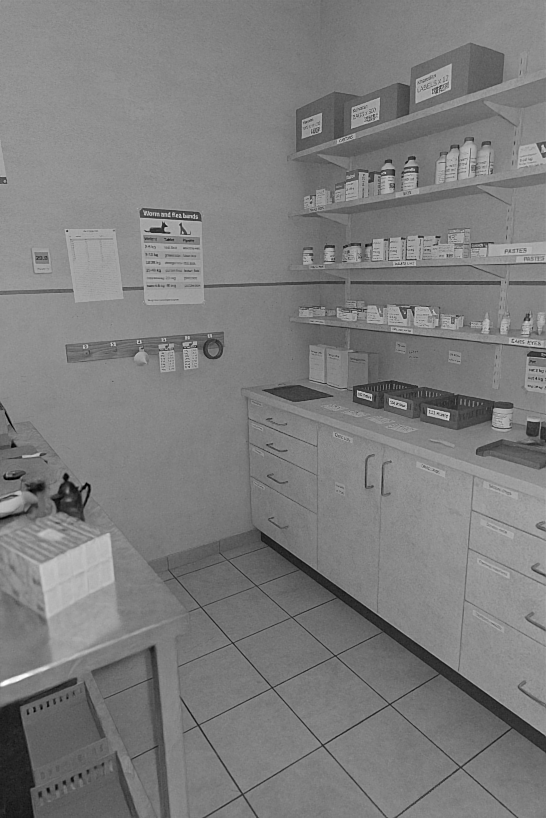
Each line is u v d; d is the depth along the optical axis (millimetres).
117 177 2267
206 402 2712
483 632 1739
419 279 2370
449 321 2050
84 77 2125
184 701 1913
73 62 2094
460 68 1810
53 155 2119
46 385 2274
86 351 2321
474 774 1614
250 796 1560
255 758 1682
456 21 2034
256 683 1991
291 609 2425
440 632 1900
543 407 1975
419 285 2374
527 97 1746
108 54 2155
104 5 2113
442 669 2003
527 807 1512
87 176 2202
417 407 2158
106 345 2364
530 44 1818
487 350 2136
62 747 1450
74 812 1273
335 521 2327
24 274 2146
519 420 2048
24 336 2190
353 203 2286
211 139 2458
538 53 1801
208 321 2629
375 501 2086
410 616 2018
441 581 1859
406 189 2169
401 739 1740
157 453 2619
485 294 2105
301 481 2504
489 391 2156
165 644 955
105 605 970
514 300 2007
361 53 2453
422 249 2106
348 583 2316
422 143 2247
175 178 2402
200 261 2544
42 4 2001
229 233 2599
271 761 1671
